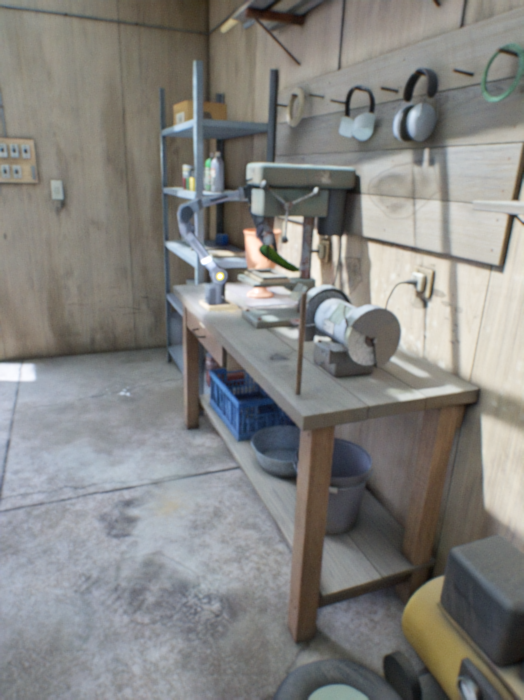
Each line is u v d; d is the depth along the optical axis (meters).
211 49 3.307
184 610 1.575
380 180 1.678
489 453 1.367
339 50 1.863
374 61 1.652
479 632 1.100
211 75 3.359
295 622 1.458
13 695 1.304
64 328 3.605
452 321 1.453
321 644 1.477
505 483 1.324
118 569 1.727
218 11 3.109
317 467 1.278
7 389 3.090
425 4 1.437
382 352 1.335
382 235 1.699
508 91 1.129
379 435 1.864
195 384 2.608
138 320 3.785
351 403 1.250
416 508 1.516
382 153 1.657
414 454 1.677
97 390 3.121
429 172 1.457
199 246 1.993
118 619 1.536
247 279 1.836
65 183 3.303
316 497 1.311
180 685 1.345
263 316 1.882
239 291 2.385
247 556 1.808
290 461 1.929
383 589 1.684
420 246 1.523
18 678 1.347
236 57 2.892
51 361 3.562
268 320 1.834
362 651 1.460
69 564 1.742
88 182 3.351
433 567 1.637
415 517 1.525
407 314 1.644
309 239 1.851
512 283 1.245
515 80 1.111
